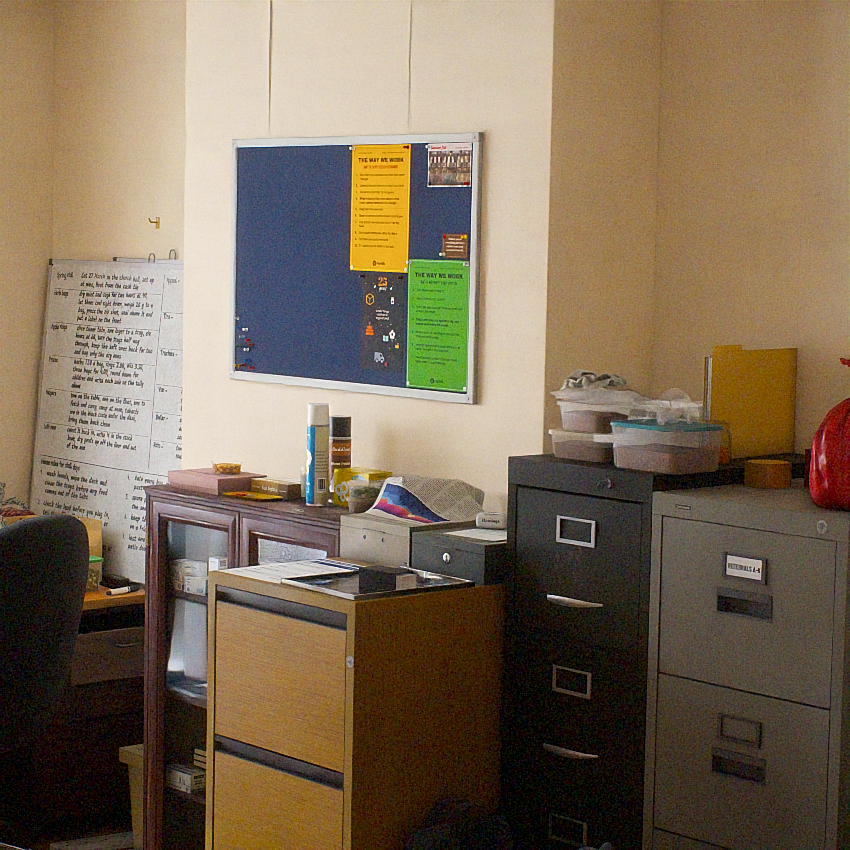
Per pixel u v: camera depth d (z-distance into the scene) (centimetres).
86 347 668.4
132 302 651.2
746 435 458.1
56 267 683.0
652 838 423.9
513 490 449.8
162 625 545.0
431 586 441.5
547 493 442.6
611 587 430.5
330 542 492.9
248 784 455.9
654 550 420.0
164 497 540.3
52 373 681.9
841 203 459.8
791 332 471.2
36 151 682.5
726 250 483.8
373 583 442.3
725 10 480.9
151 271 644.6
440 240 501.0
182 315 632.0
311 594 437.1
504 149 485.3
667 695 419.3
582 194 482.2
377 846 436.1
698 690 413.4
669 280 496.7
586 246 484.3
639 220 495.0
